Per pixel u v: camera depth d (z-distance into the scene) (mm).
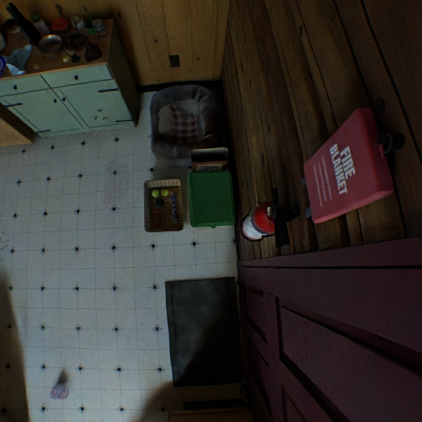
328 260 522
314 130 575
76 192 2094
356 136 357
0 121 1775
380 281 353
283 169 851
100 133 2222
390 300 330
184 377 1756
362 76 383
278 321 930
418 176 286
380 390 357
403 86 293
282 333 903
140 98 2305
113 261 1963
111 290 1912
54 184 2113
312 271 610
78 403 1704
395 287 320
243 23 1145
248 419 1457
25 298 1887
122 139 2204
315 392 606
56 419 1675
